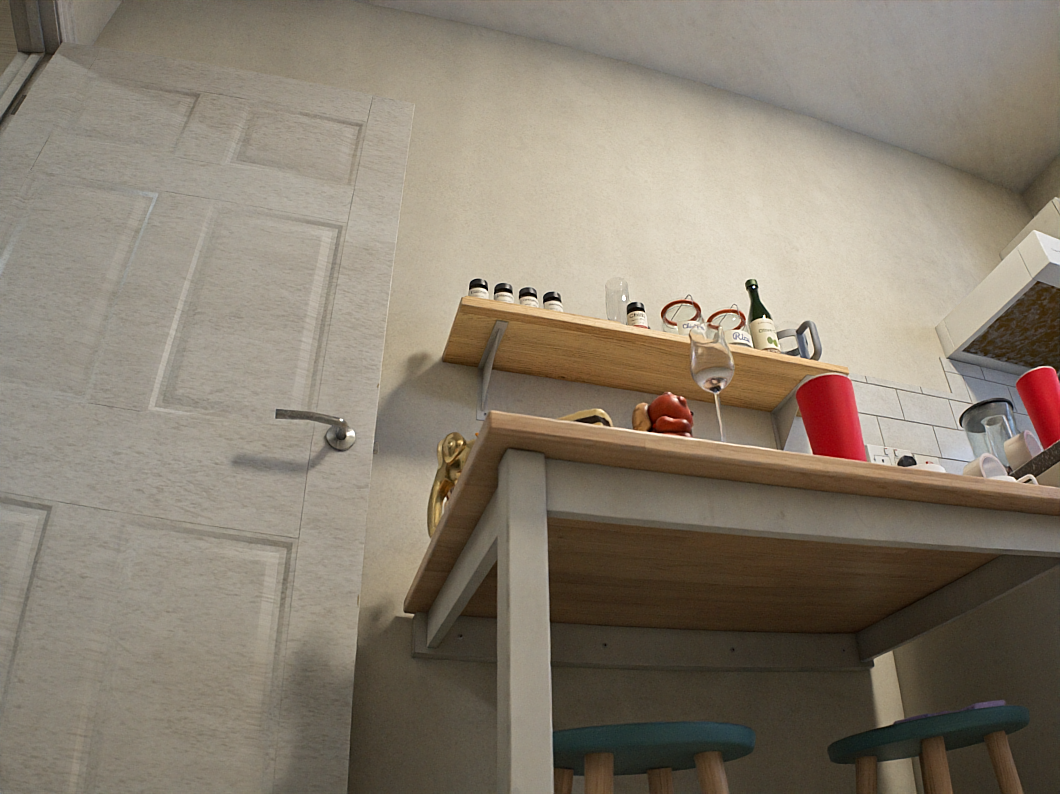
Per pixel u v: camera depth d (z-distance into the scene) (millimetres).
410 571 1411
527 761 684
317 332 1488
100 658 1060
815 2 2322
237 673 1115
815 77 2574
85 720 1005
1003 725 959
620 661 1391
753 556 1152
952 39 2398
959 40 2398
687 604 1334
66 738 978
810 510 945
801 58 2510
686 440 892
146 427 1267
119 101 1634
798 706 1475
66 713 995
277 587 1212
